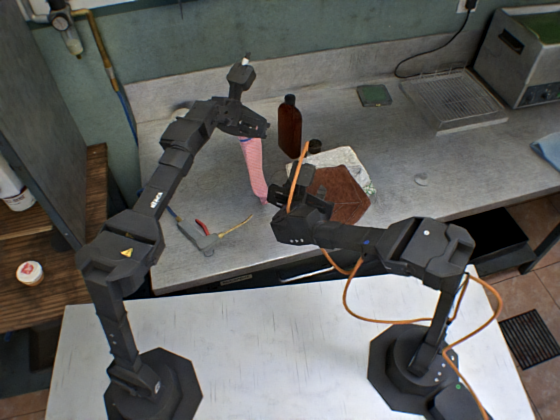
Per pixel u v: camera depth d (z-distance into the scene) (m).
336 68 1.462
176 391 0.802
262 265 1.078
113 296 0.560
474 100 1.406
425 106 1.453
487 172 1.259
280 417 0.825
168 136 0.698
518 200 1.222
